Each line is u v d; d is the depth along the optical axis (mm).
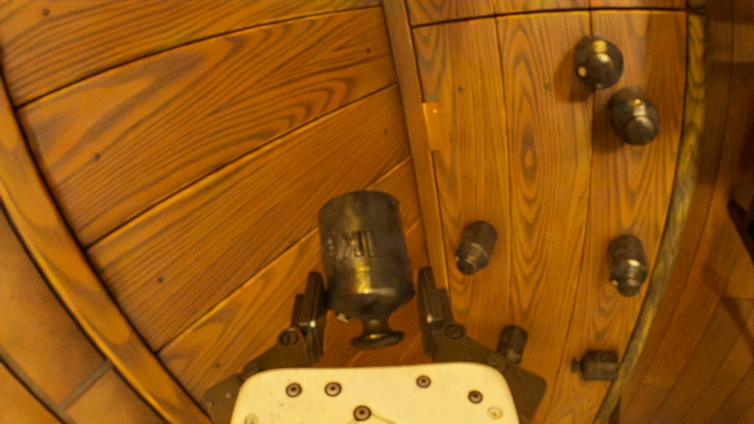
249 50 295
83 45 184
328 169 399
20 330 192
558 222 459
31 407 190
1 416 164
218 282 304
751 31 430
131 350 228
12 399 176
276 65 321
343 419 103
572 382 593
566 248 471
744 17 427
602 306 482
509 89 406
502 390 110
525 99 402
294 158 358
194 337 287
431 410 105
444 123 475
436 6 395
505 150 450
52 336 216
